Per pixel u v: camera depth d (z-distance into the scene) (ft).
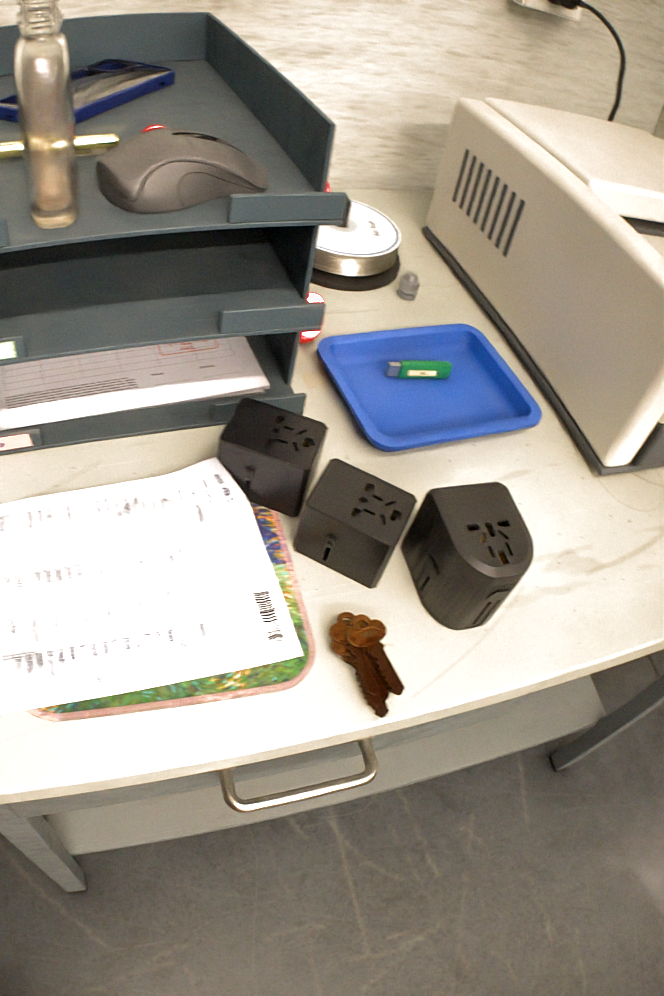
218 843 3.375
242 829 3.415
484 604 1.262
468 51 1.954
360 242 1.942
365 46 1.939
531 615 1.365
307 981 2.958
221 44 1.620
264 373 1.740
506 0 1.761
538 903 3.098
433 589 1.319
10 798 1.201
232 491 1.490
